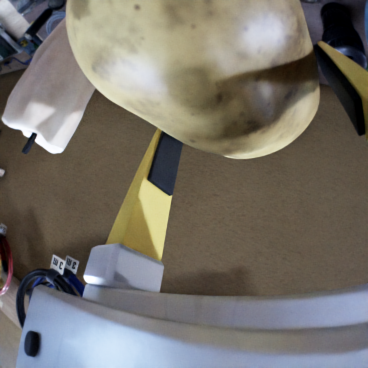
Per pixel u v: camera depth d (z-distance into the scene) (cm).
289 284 32.2
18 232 47.6
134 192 6.9
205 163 41.2
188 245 37.8
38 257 44.2
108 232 41.8
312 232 33.5
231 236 36.6
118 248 5.6
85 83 14.9
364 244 30.4
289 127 6.0
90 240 42.3
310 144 37.5
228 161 40.3
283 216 35.4
